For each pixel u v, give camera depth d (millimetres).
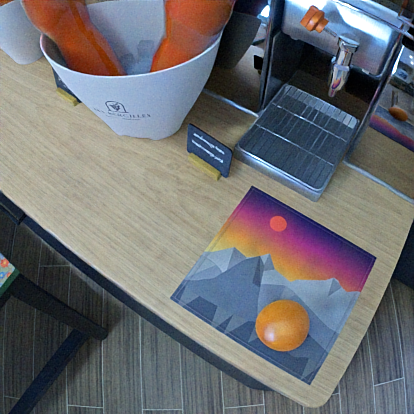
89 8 551
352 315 511
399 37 531
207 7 405
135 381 1282
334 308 515
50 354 1320
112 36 608
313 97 672
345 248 560
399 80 434
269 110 693
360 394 1232
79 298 1438
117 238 574
